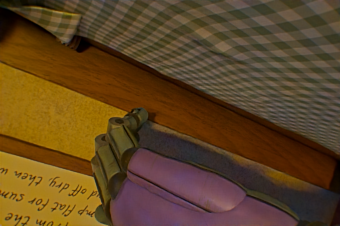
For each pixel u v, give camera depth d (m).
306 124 0.424
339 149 0.526
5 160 0.425
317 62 0.210
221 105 0.537
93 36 0.374
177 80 0.462
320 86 0.254
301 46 0.195
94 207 0.485
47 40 0.410
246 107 0.459
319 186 0.661
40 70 0.410
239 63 0.269
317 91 0.268
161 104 0.488
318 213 0.717
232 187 0.148
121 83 0.458
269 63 0.245
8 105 0.428
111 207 0.179
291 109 0.369
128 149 0.171
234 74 0.311
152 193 0.161
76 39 0.389
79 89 0.434
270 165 0.596
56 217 0.462
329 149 0.574
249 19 0.185
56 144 0.460
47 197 0.454
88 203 0.480
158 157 0.162
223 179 0.151
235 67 0.287
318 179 0.657
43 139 0.452
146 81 0.473
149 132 0.520
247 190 0.151
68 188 0.465
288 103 0.347
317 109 0.327
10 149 0.420
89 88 0.439
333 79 0.229
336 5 0.140
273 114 0.437
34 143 0.447
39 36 0.405
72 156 0.458
